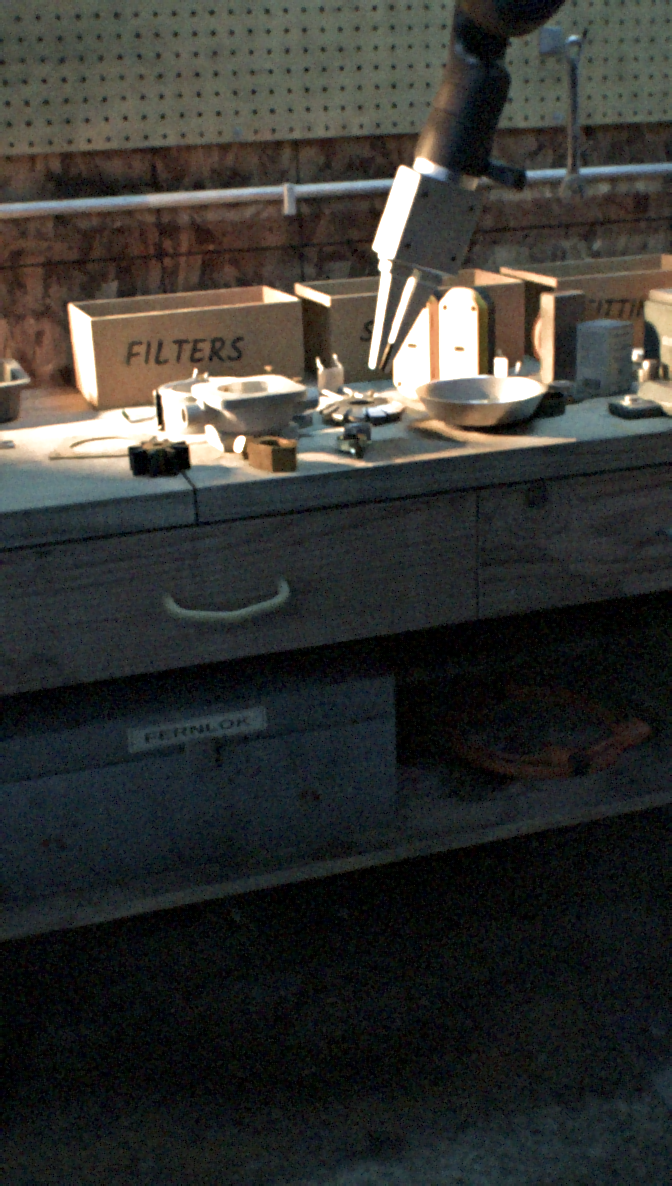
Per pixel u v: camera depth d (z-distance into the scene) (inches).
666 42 76.39
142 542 51.85
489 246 78.17
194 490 52.32
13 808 57.83
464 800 66.13
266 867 61.09
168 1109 63.27
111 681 62.19
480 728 73.65
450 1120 61.74
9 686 52.07
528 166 77.35
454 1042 66.91
